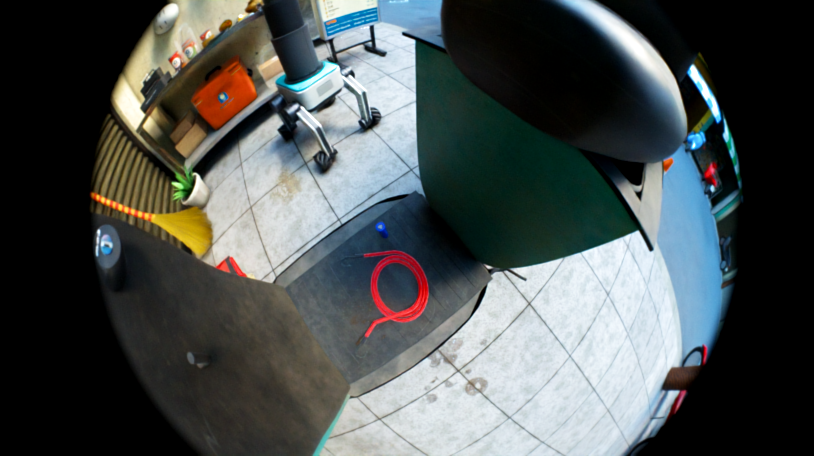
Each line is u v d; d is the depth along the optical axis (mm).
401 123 1058
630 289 692
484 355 644
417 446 465
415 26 1764
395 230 497
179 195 666
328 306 429
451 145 262
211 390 67
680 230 820
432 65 182
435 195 430
